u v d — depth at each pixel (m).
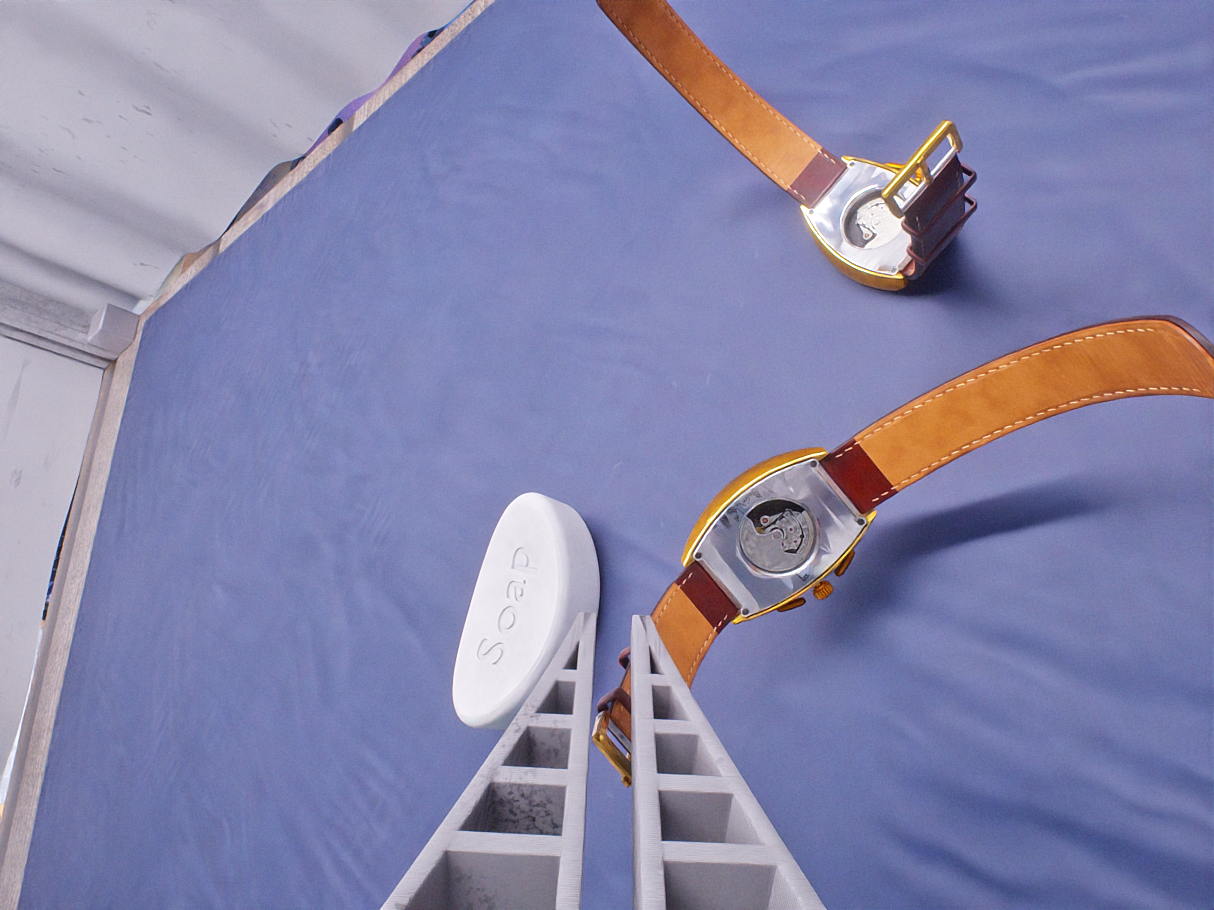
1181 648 0.189
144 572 0.629
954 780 0.212
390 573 0.408
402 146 0.550
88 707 0.625
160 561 0.613
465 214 0.466
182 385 0.698
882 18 0.306
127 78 0.612
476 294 0.433
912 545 0.239
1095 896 0.185
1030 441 0.226
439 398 0.426
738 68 0.351
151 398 0.744
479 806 0.118
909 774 0.220
